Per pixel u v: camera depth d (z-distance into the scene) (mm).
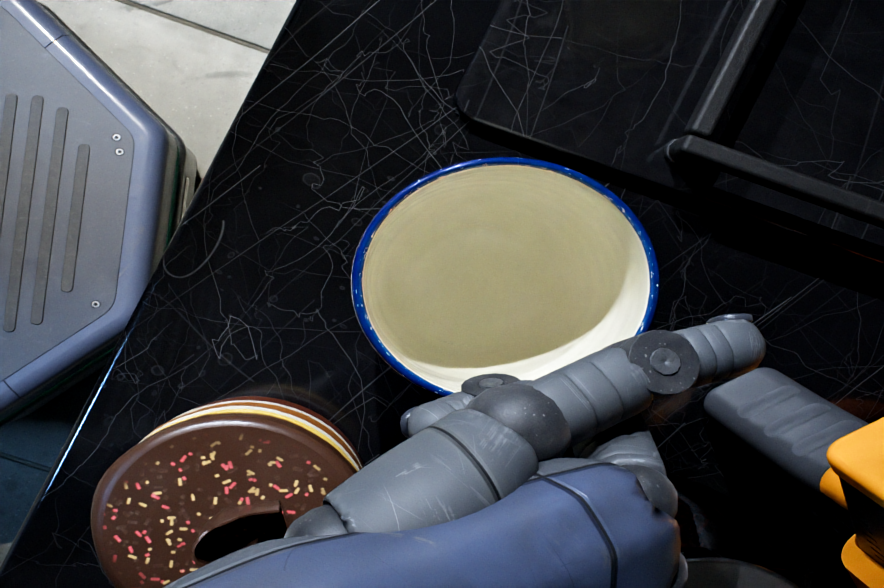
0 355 1056
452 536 212
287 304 452
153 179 1072
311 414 436
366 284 399
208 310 449
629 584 226
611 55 454
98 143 1063
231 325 450
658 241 464
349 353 454
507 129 451
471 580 208
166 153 1085
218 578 202
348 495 220
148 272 1079
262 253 451
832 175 461
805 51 460
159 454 373
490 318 449
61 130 1059
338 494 222
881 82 463
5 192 1055
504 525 216
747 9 436
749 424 425
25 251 1058
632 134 455
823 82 461
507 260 449
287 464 377
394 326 427
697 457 465
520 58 451
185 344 448
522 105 451
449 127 457
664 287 464
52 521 444
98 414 446
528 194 405
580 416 240
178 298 448
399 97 455
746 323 264
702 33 457
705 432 465
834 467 316
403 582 204
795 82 460
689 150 429
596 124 453
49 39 1060
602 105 454
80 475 445
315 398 452
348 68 453
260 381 451
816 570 469
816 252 469
